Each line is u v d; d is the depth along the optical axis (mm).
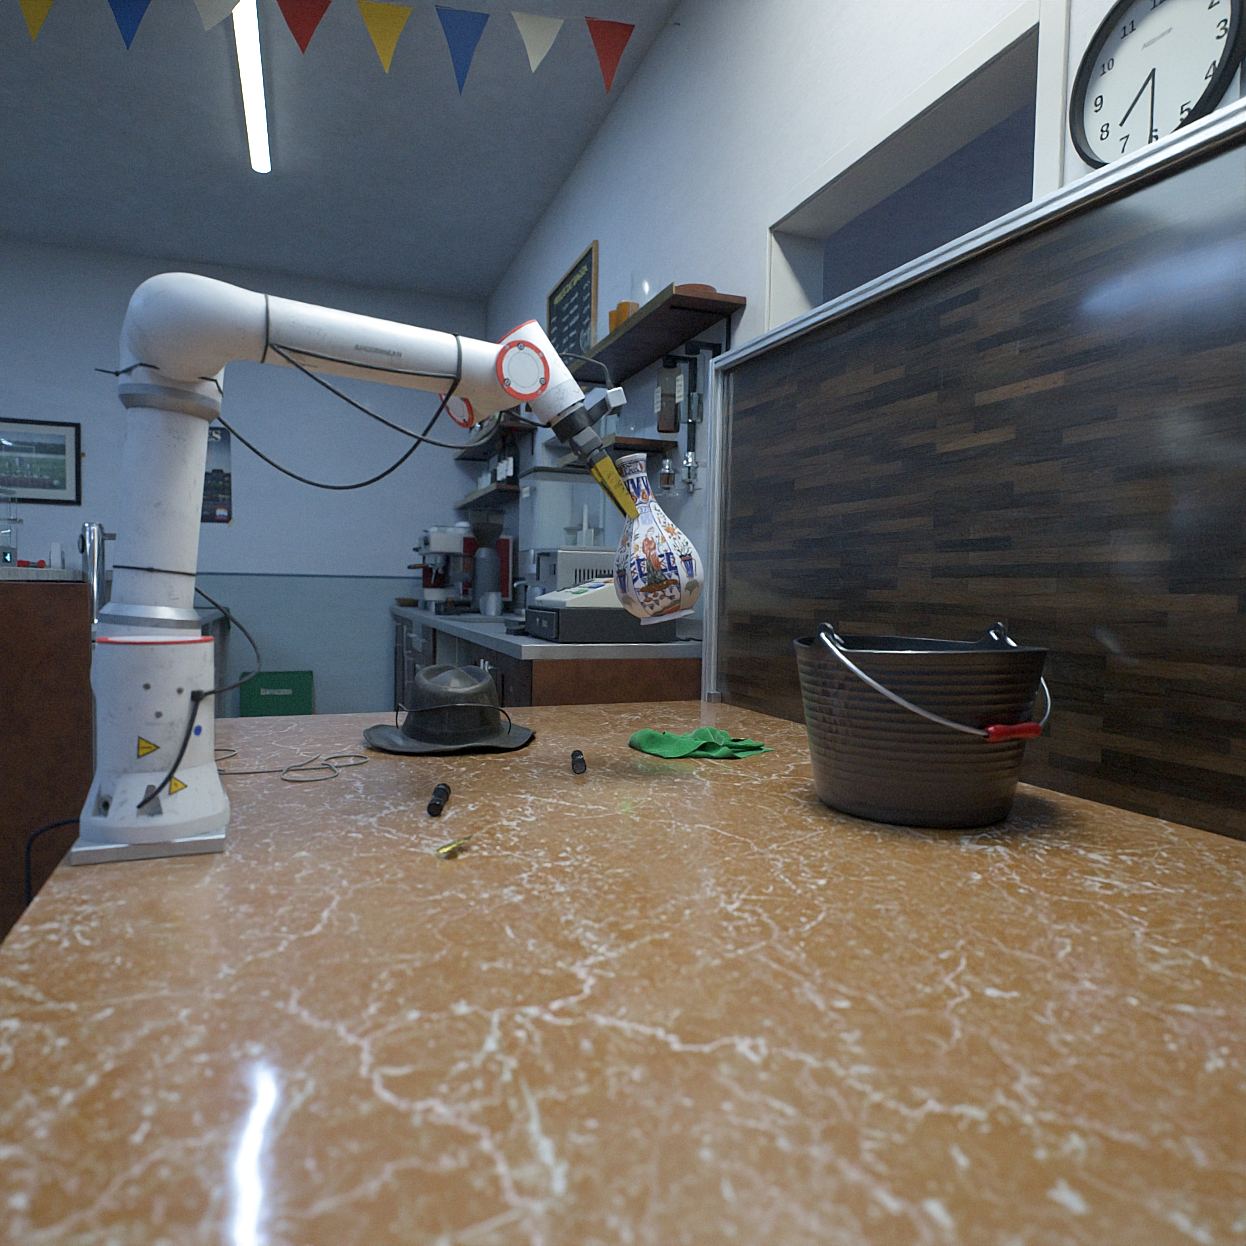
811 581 1890
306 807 1137
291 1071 524
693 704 2217
